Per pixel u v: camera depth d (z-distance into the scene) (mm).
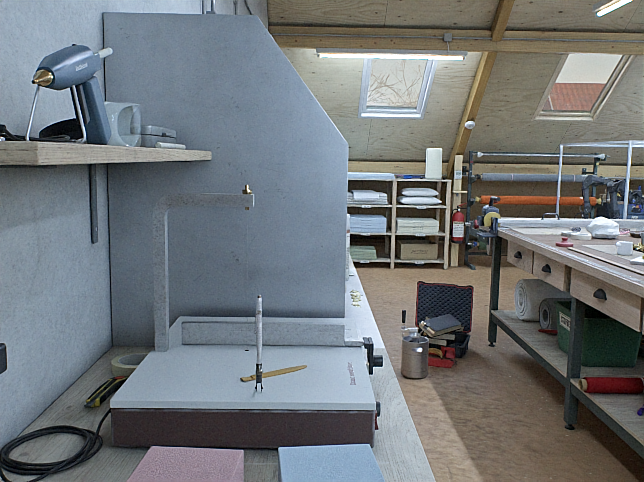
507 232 3950
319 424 949
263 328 1215
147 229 1448
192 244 1454
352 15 6219
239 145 1425
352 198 7737
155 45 1394
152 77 1403
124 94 1407
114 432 946
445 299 4638
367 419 949
